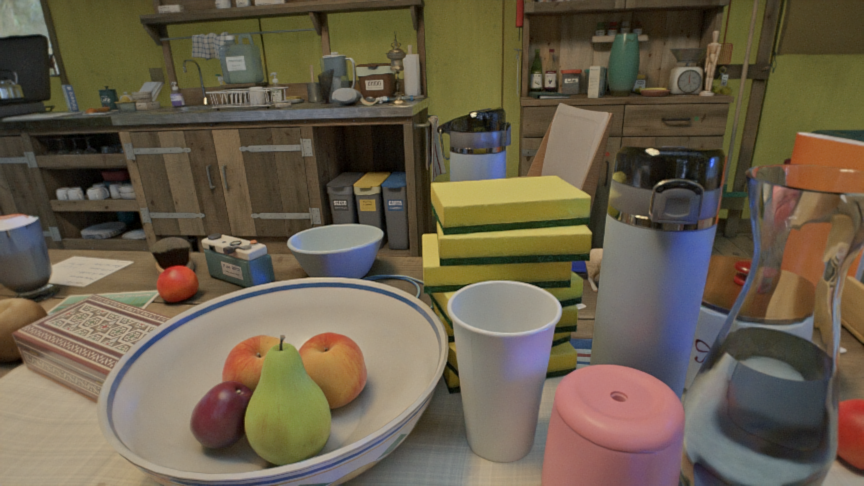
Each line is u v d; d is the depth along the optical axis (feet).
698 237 1.115
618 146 8.008
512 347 1.143
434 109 9.809
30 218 2.331
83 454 1.398
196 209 9.035
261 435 1.185
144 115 8.378
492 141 2.093
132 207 9.225
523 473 1.286
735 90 8.878
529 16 8.190
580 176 6.075
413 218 8.475
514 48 8.701
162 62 10.259
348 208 8.844
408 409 1.112
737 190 9.267
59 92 10.854
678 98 7.582
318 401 1.257
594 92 7.816
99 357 1.563
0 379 1.759
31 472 1.334
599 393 1.087
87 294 2.447
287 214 8.786
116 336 1.668
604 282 1.283
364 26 9.412
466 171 2.143
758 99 8.628
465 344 1.202
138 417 1.284
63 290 2.503
